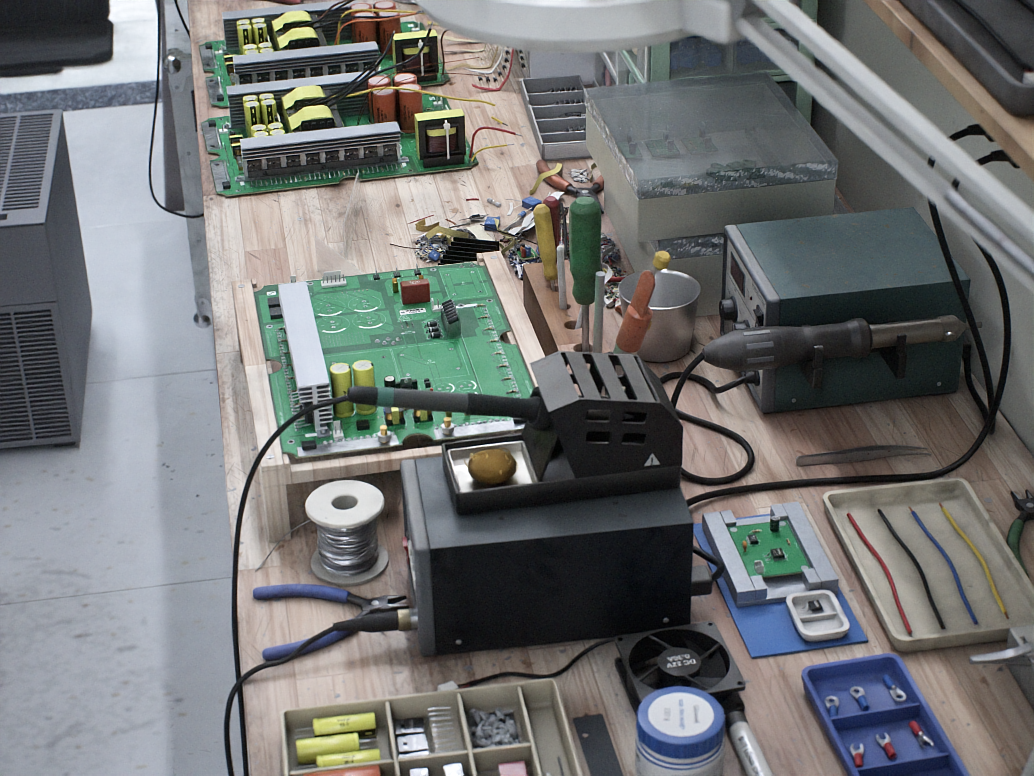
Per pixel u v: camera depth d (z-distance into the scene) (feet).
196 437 10.329
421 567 4.727
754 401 5.911
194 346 11.154
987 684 4.768
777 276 5.733
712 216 6.189
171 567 9.345
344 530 5.100
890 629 4.878
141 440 10.314
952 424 5.778
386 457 5.285
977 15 4.257
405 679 4.833
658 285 6.218
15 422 10.100
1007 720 4.654
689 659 4.751
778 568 5.108
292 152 7.245
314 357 5.411
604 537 4.761
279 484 5.249
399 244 6.849
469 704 4.691
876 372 5.809
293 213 7.077
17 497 9.879
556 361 4.861
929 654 4.872
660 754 4.388
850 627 4.958
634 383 4.811
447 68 8.211
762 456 5.653
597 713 4.710
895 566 5.175
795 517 5.283
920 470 5.574
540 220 6.013
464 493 4.775
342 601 5.089
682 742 4.358
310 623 5.032
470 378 5.594
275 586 5.116
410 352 5.727
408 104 7.562
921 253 5.840
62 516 9.728
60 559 9.418
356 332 5.835
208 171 7.402
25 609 9.084
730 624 4.992
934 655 4.868
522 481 4.892
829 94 3.451
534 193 7.177
